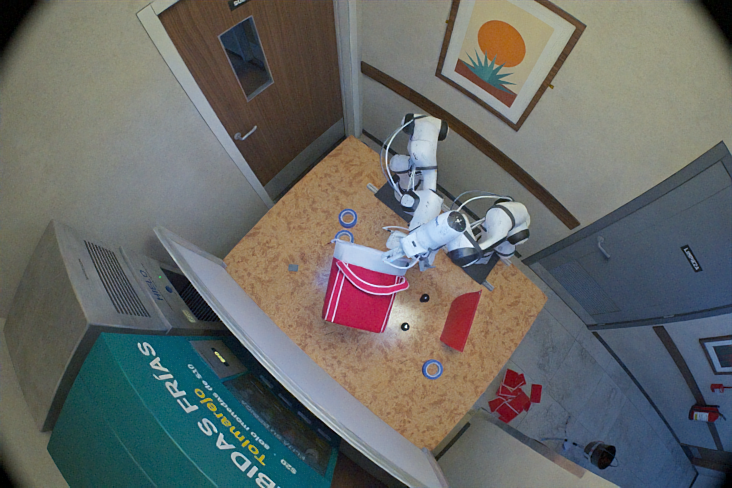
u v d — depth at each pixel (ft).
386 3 4.350
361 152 6.614
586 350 7.711
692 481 5.411
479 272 5.839
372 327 3.814
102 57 1.973
